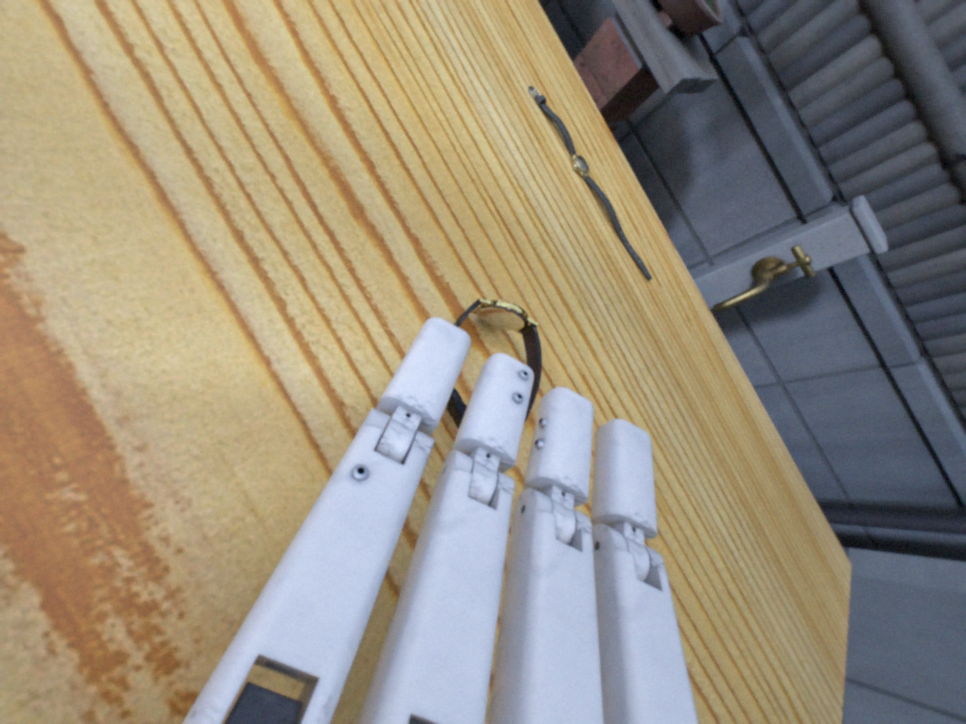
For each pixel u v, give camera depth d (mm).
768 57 724
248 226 143
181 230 130
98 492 101
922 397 777
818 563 328
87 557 96
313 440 134
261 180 151
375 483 60
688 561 230
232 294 133
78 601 93
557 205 265
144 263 121
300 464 129
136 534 102
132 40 139
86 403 104
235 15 166
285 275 145
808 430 974
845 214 589
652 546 216
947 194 655
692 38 622
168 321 120
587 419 93
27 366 100
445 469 76
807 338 875
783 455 353
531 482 83
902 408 819
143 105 135
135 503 104
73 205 116
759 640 247
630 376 253
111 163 124
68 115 122
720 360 338
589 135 324
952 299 713
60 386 103
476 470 73
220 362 125
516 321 177
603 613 69
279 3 182
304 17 188
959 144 614
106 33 135
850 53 655
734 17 706
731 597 243
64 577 93
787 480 342
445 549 58
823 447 966
